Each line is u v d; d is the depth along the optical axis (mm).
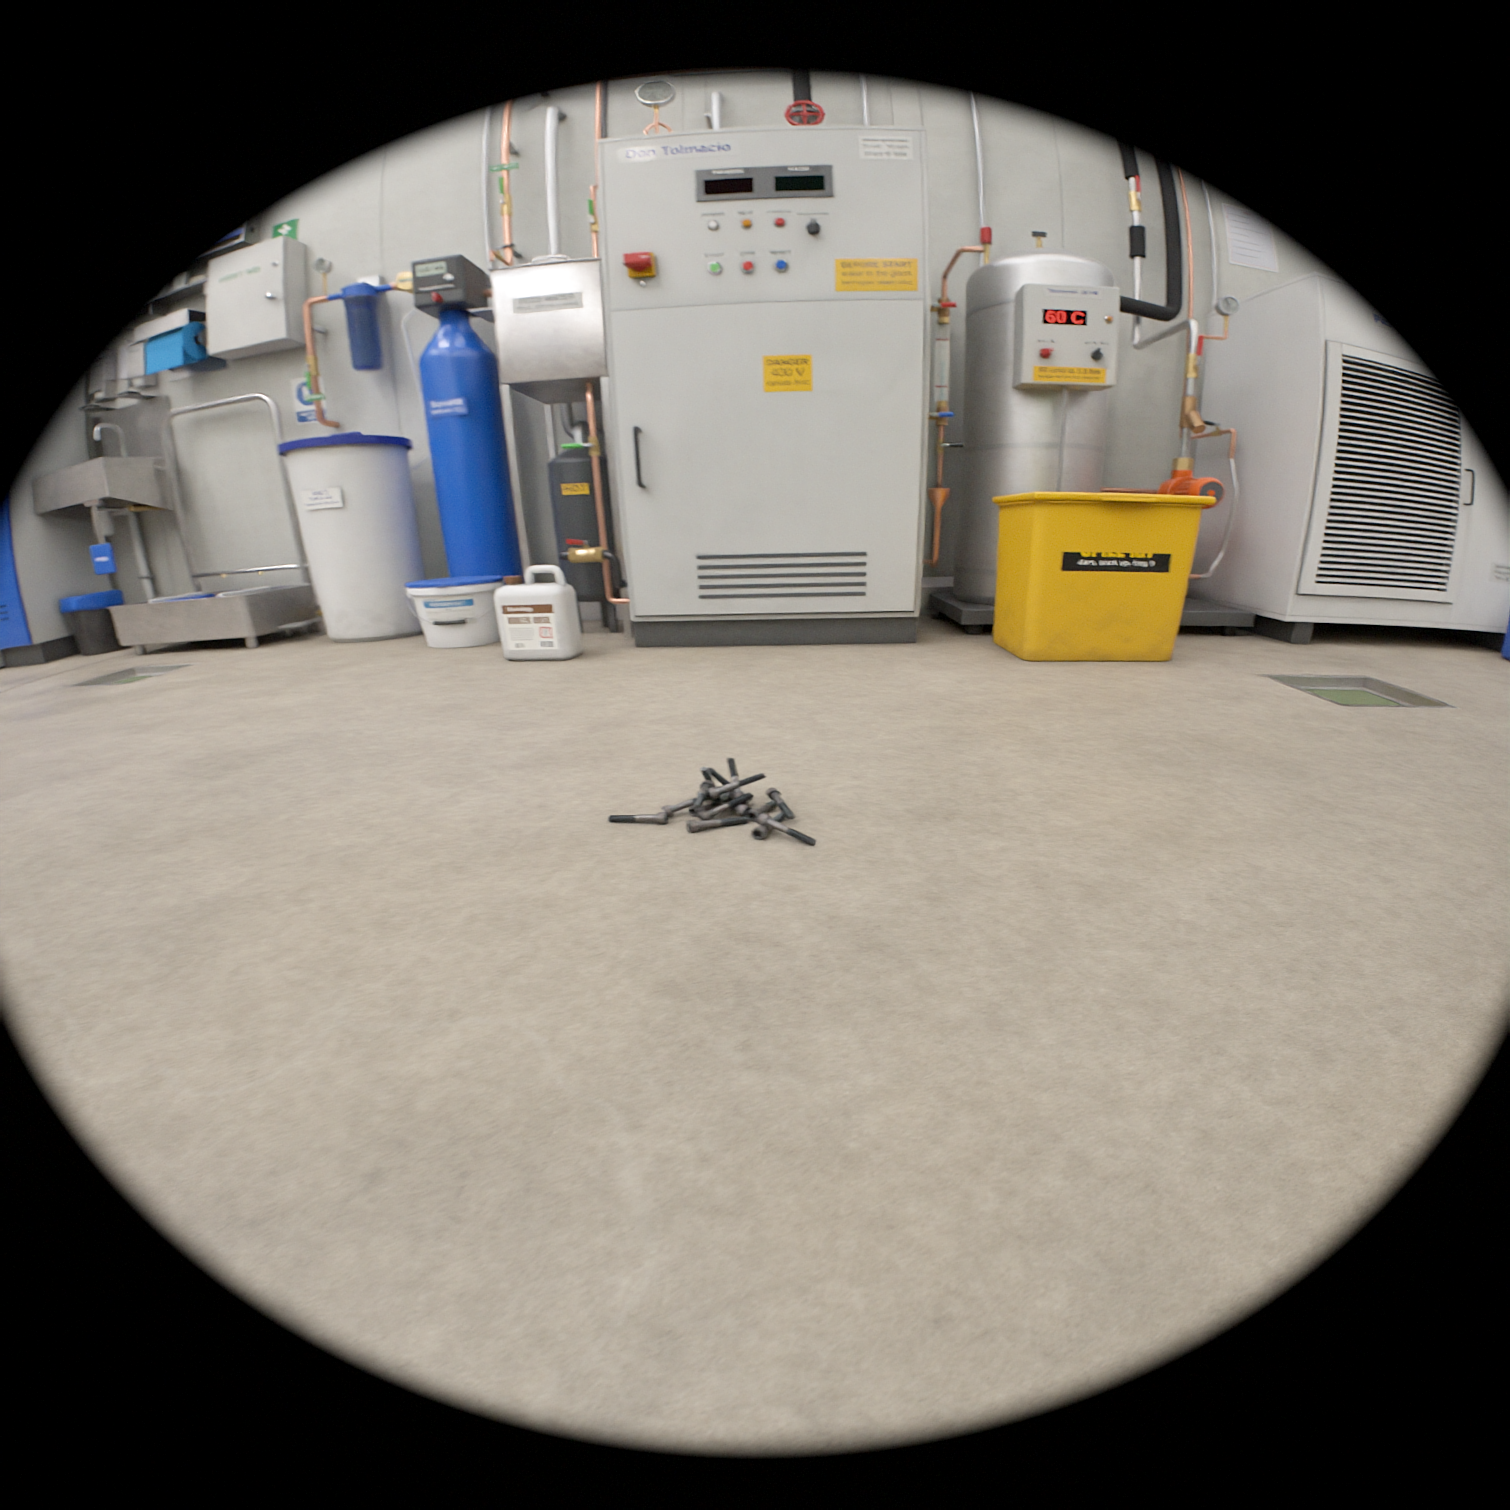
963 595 2228
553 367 1837
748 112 1928
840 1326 274
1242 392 1952
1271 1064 411
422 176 2037
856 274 1560
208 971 532
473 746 1119
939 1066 434
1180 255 1938
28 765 1092
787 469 1754
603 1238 321
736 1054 450
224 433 2453
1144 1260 292
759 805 854
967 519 2131
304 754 1102
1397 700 1381
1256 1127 363
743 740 1115
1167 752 1009
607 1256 311
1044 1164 355
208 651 2318
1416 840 698
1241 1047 429
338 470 2055
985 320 1849
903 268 1547
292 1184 341
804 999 503
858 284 1569
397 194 2066
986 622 2045
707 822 785
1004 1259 302
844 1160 366
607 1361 258
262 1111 392
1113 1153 358
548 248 2070
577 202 2088
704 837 770
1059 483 1880
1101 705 1273
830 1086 421
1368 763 940
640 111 1932
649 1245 317
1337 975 491
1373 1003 455
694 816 821
